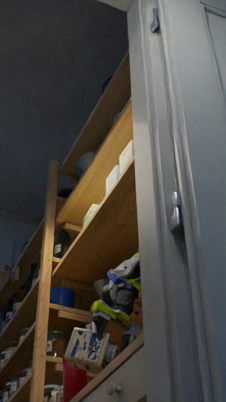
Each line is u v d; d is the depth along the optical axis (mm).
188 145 1310
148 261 1250
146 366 1123
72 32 2837
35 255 3041
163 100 1526
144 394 1276
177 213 1225
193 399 998
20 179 3644
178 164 1303
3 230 3804
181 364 1033
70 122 3289
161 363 1072
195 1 1785
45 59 2956
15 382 2586
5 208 3858
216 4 1830
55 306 2338
